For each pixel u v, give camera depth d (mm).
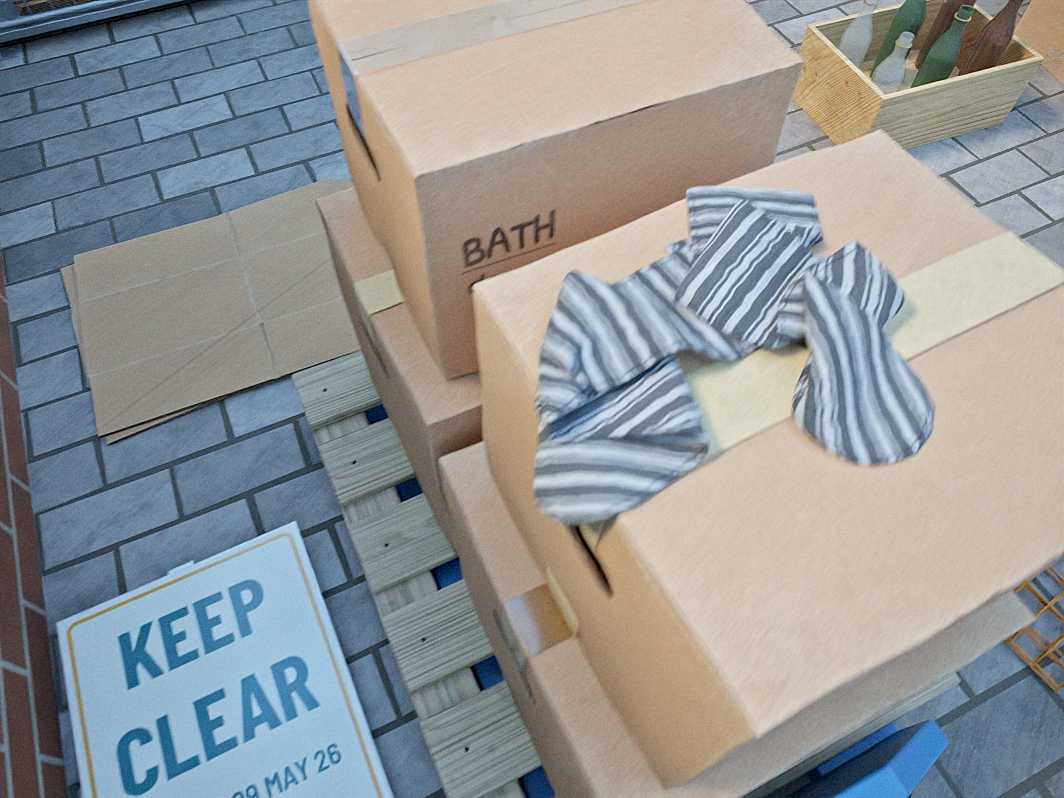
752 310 427
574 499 380
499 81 564
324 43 651
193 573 1052
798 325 414
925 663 583
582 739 554
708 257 439
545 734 656
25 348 1325
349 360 1163
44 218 1501
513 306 447
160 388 1257
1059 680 1019
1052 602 1062
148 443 1220
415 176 511
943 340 428
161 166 1590
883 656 335
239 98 1716
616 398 400
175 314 1345
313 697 962
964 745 974
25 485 1157
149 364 1284
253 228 1465
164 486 1177
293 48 1829
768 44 597
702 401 404
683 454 384
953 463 386
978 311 439
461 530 692
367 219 828
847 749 905
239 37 1855
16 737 878
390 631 934
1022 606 611
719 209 480
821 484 379
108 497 1165
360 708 956
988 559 358
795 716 347
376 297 784
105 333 1321
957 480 381
